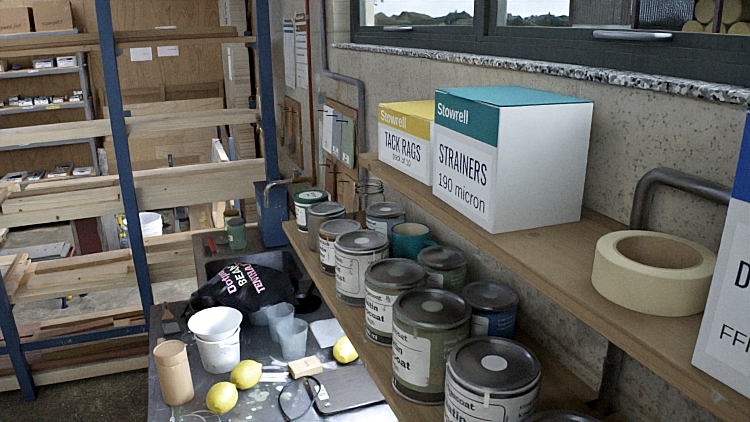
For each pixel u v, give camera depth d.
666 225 0.594
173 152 5.427
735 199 0.328
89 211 2.528
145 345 2.815
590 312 0.462
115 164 5.232
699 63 0.582
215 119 2.610
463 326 0.696
